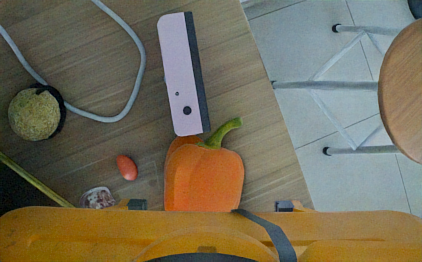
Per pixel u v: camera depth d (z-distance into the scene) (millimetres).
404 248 126
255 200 408
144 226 171
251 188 406
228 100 393
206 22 383
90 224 170
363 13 1324
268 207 410
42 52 366
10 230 158
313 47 1315
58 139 377
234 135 398
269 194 409
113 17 363
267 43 1296
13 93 367
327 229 169
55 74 370
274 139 403
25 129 334
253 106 397
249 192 406
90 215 181
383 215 184
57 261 133
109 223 172
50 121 344
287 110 1328
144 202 236
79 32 369
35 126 335
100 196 371
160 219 179
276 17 1290
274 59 1304
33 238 155
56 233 159
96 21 370
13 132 371
